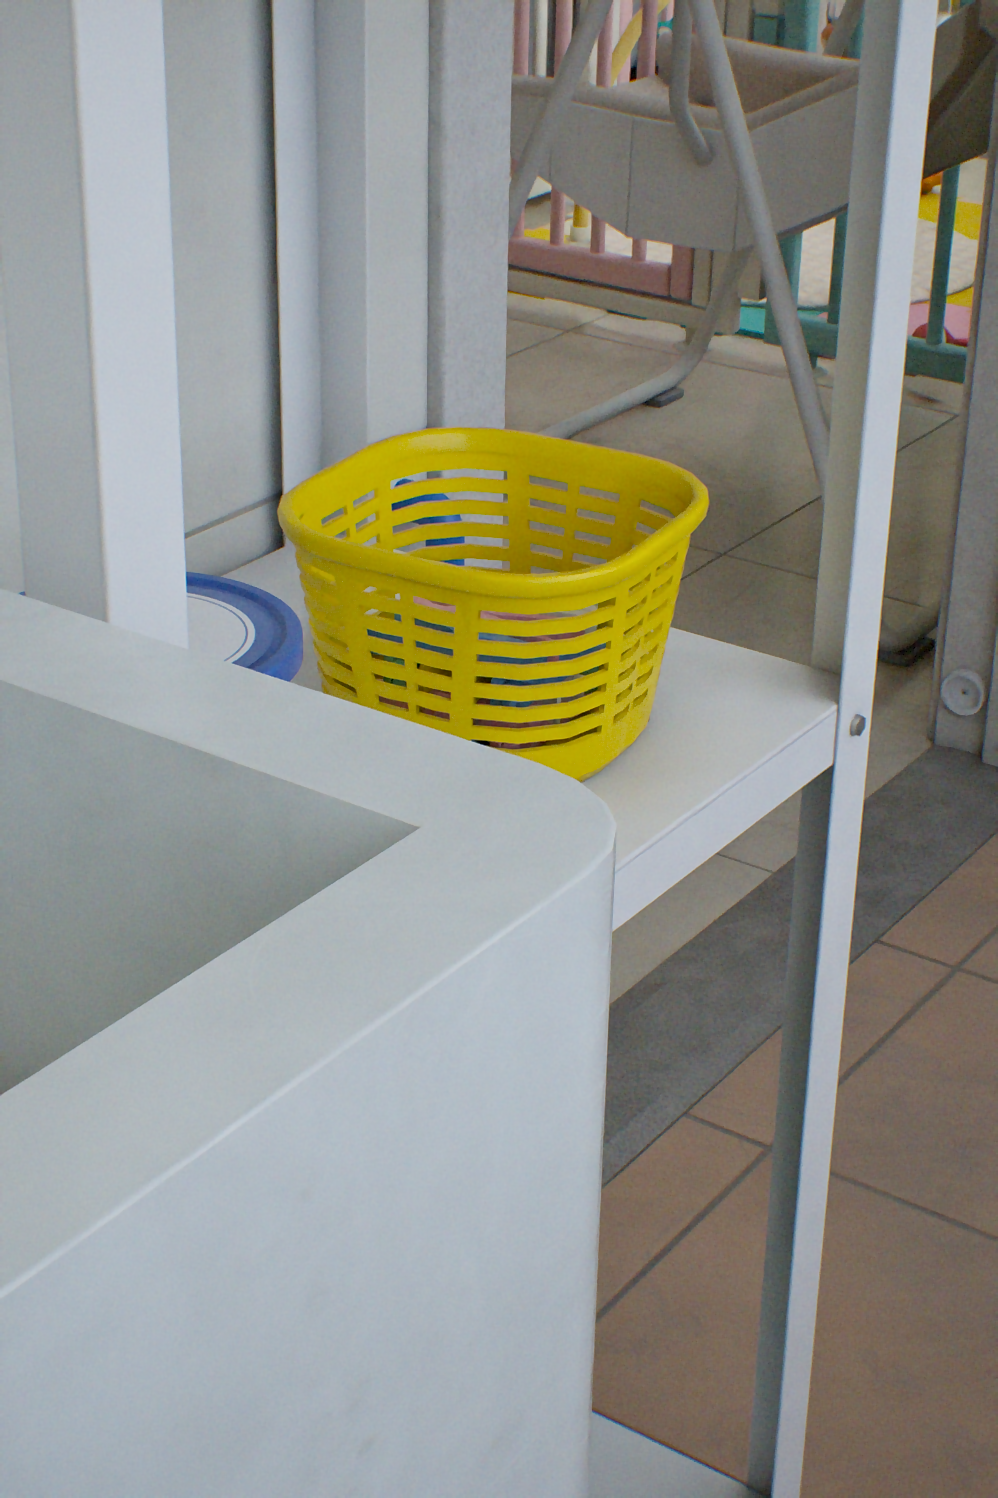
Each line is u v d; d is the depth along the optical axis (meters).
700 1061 1.827
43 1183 0.364
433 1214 0.437
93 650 0.535
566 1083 0.467
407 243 1.217
